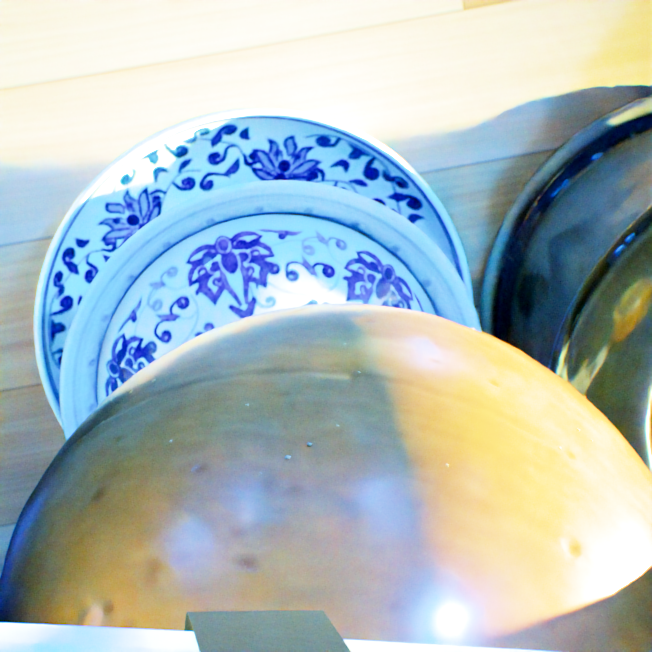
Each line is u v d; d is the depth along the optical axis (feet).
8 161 1.350
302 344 0.538
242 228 1.163
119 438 0.535
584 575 0.496
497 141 1.385
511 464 0.504
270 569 0.480
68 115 1.341
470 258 1.421
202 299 1.146
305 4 1.327
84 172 1.360
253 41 1.334
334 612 0.473
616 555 0.508
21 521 0.572
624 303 1.159
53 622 0.517
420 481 0.490
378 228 1.176
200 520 0.494
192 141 1.300
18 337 1.407
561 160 1.378
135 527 0.505
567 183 1.378
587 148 1.377
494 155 1.389
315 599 0.474
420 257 1.186
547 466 0.510
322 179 1.338
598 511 0.511
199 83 1.342
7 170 1.353
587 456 0.525
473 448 0.502
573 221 1.343
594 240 1.304
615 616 0.499
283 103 1.355
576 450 0.524
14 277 1.387
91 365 1.198
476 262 1.423
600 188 1.341
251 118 1.287
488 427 0.511
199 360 0.551
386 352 0.532
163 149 1.297
